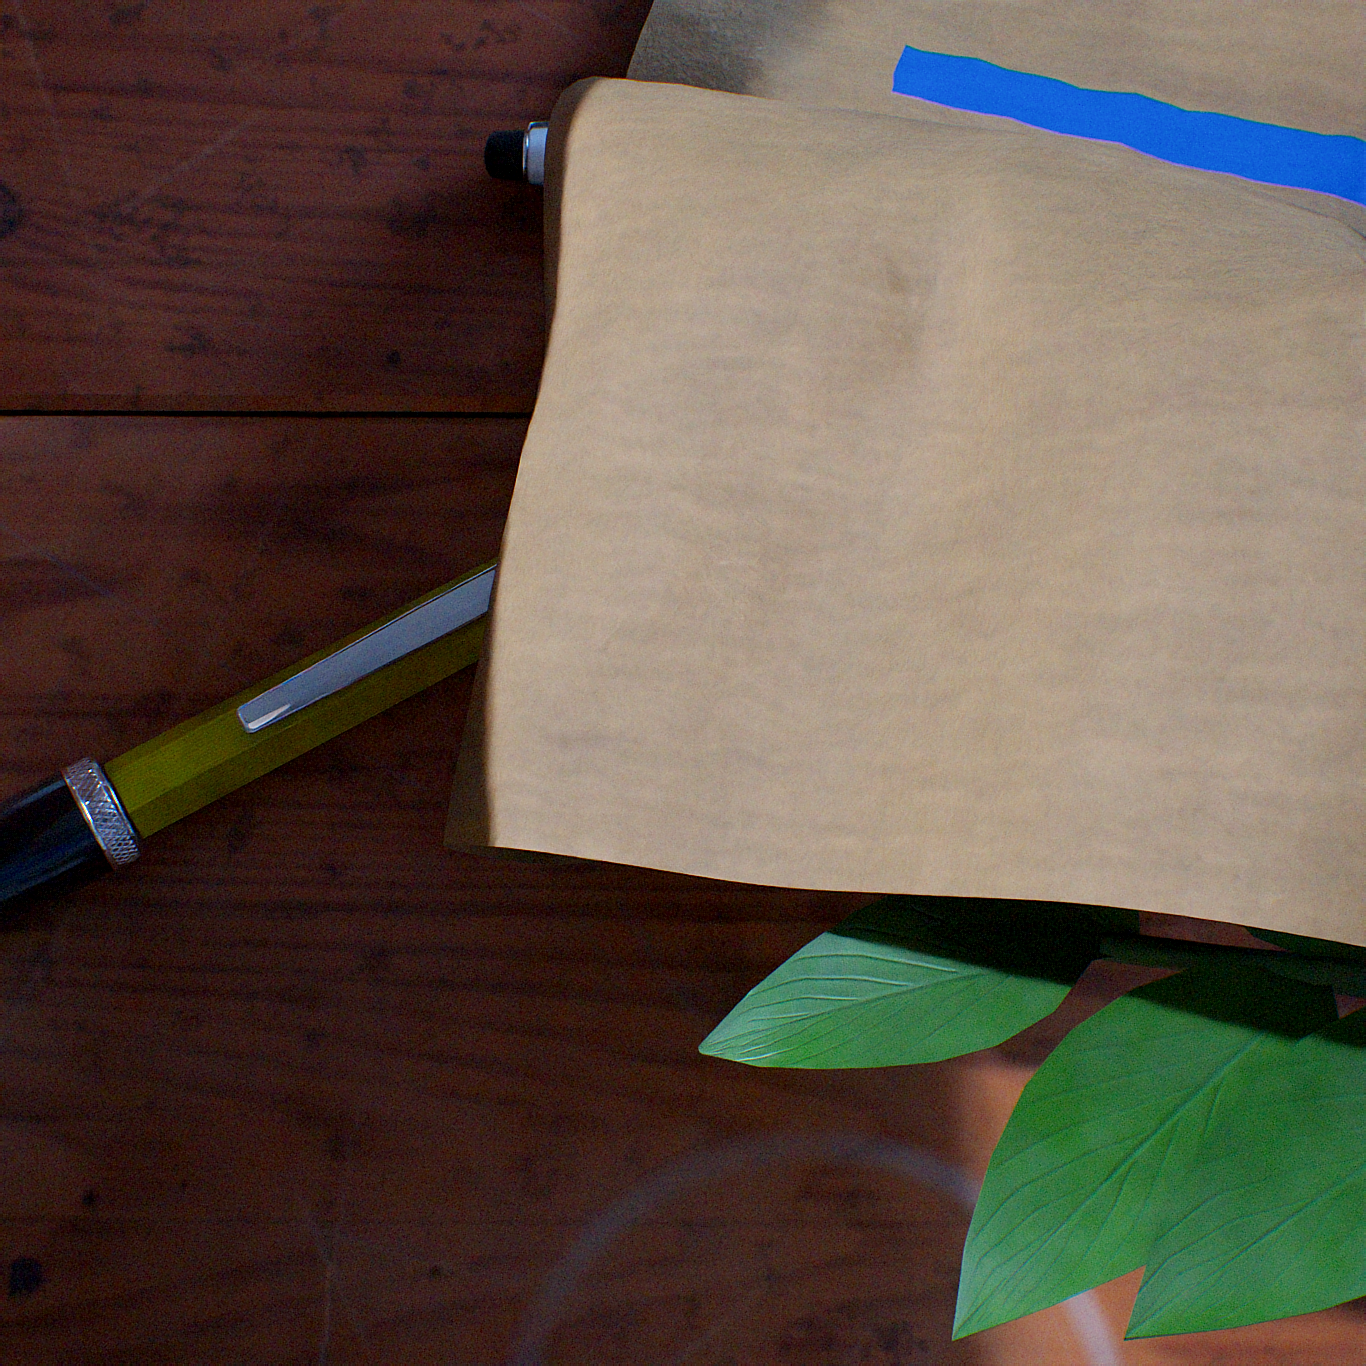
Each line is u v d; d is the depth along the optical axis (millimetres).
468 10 457
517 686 383
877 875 345
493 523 435
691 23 444
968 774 337
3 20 457
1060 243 355
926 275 369
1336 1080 340
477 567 425
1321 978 353
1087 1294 404
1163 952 360
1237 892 307
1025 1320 403
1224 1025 352
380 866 421
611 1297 404
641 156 402
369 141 451
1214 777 311
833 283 373
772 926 418
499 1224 407
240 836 422
